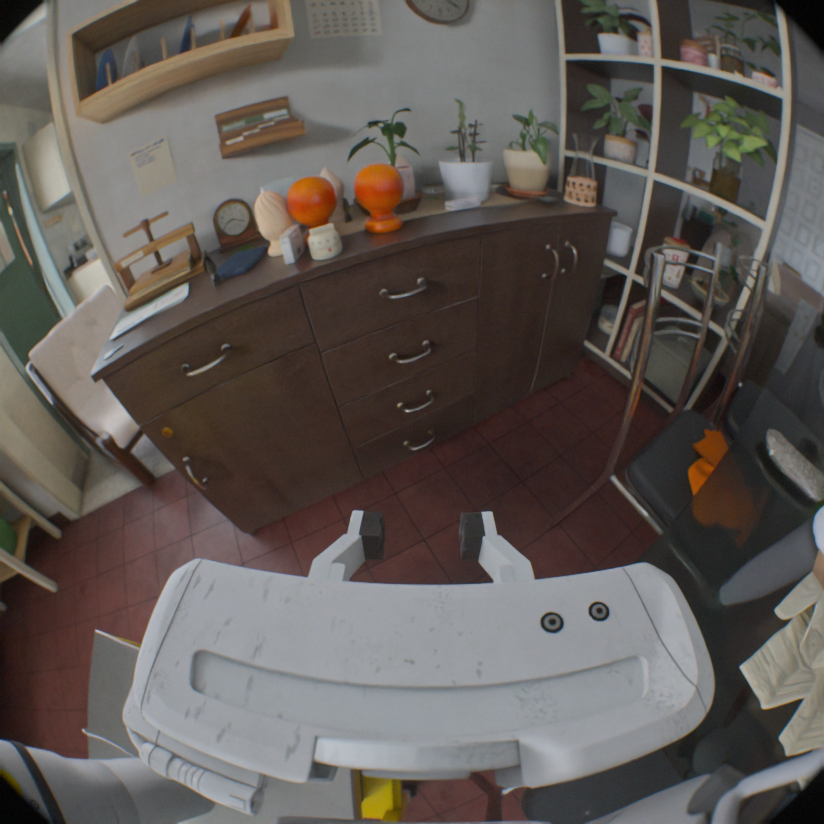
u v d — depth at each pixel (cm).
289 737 5.5
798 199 115.6
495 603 9.6
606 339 148.1
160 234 74.0
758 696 9.3
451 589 10.3
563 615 8.8
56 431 112.0
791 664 9.3
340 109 75.2
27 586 75.6
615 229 110.0
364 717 6.4
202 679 6.7
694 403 105.0
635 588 9.1
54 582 80.1
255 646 8.0
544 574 88.8
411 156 96.8
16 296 110.0
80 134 37.0
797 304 115.8
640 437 118.2
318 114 73.6
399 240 63.7
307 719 6.2
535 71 83.9
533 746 5.0
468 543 13.8
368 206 64.0
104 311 127.4
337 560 12.5
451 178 80.8
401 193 63.1
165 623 7.9
